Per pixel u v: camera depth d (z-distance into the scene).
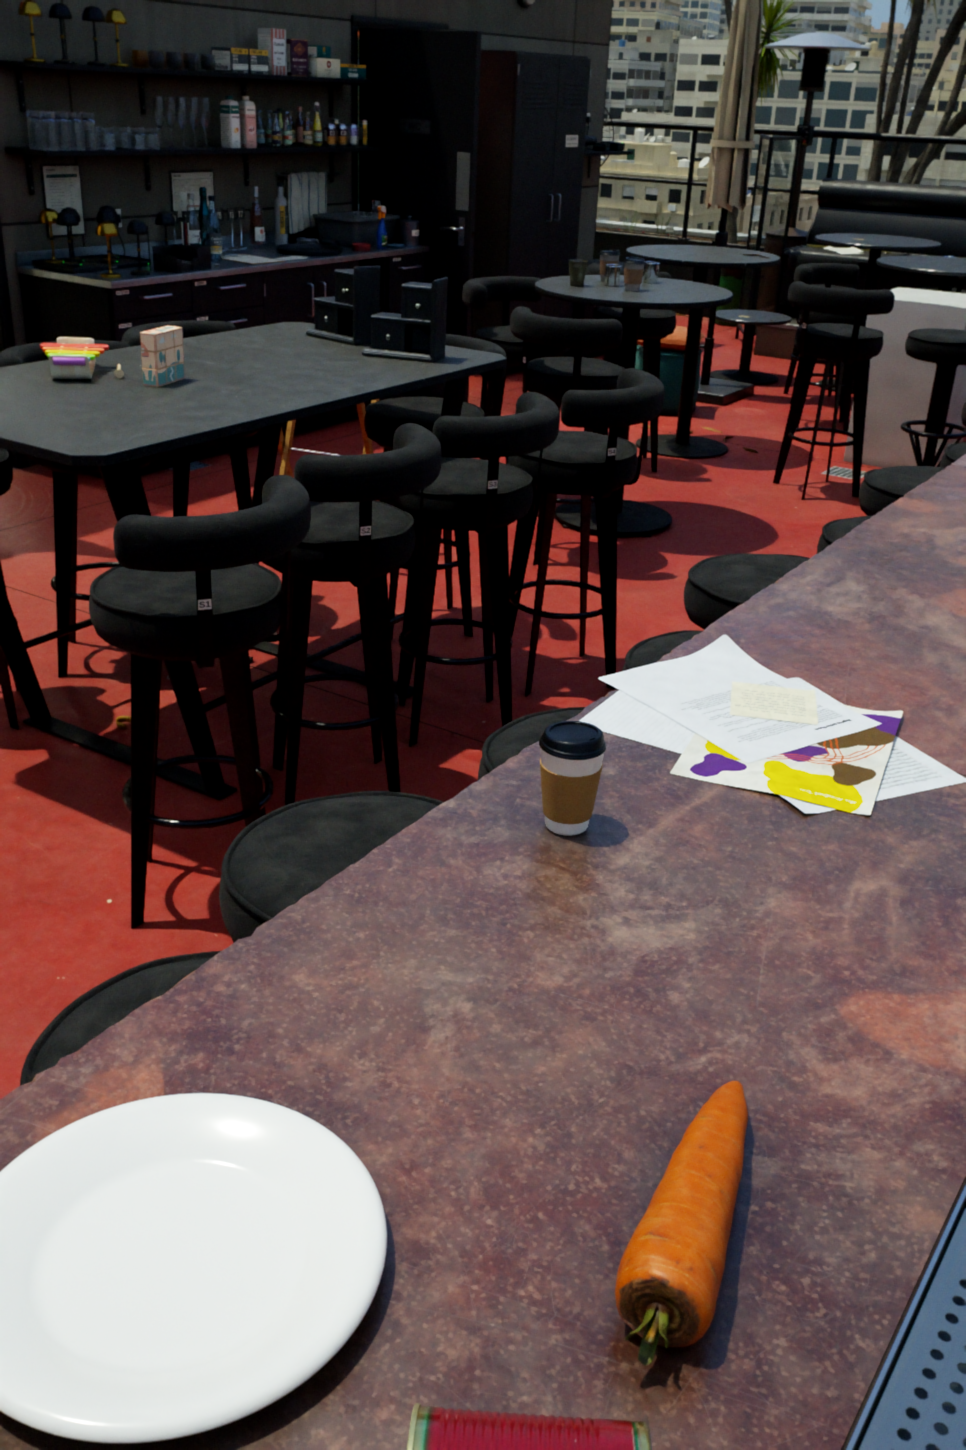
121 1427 0.719
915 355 6.390
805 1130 0.978
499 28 8.816
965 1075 1.041
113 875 3.282
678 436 7.464
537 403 3.719
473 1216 0.890
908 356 7.000
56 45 6.123
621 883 1.271
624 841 1.342
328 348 4.172
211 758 3.267
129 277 6.089
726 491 6.709
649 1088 1.011
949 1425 0.771
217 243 6.681
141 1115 0.931
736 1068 1.036
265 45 6.966
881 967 1.166
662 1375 0.788
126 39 6.427
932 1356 0.854
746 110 8.062
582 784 1.311
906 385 7.055
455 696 4.326
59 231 6.383
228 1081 0.999
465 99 7.463
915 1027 1.092
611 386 5.260
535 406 3.697
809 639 1.867
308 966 1.132
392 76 7.685
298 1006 1.083
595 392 3.885
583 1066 1.031
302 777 3.781
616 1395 0.775
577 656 4.675
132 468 3.113
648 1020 1.085
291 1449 0.737
